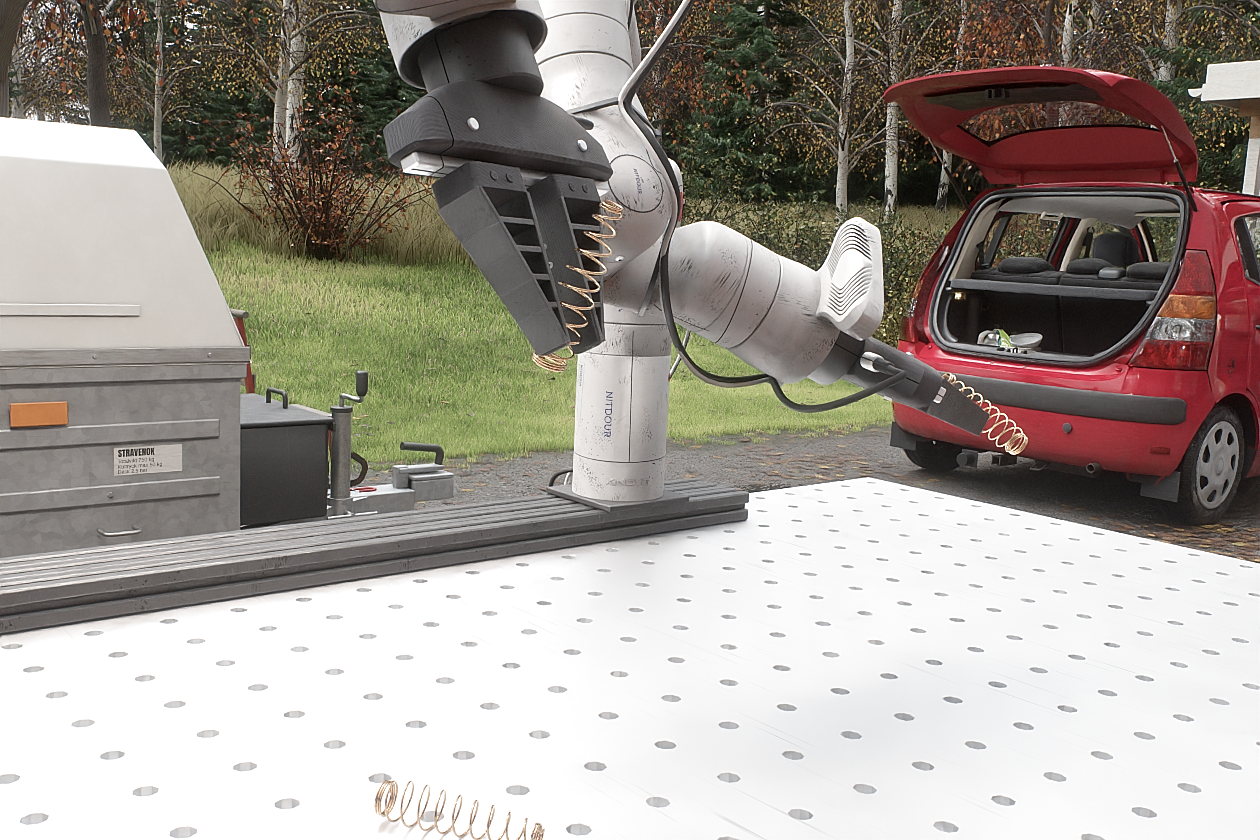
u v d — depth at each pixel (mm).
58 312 2041
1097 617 981
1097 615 986
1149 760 697
